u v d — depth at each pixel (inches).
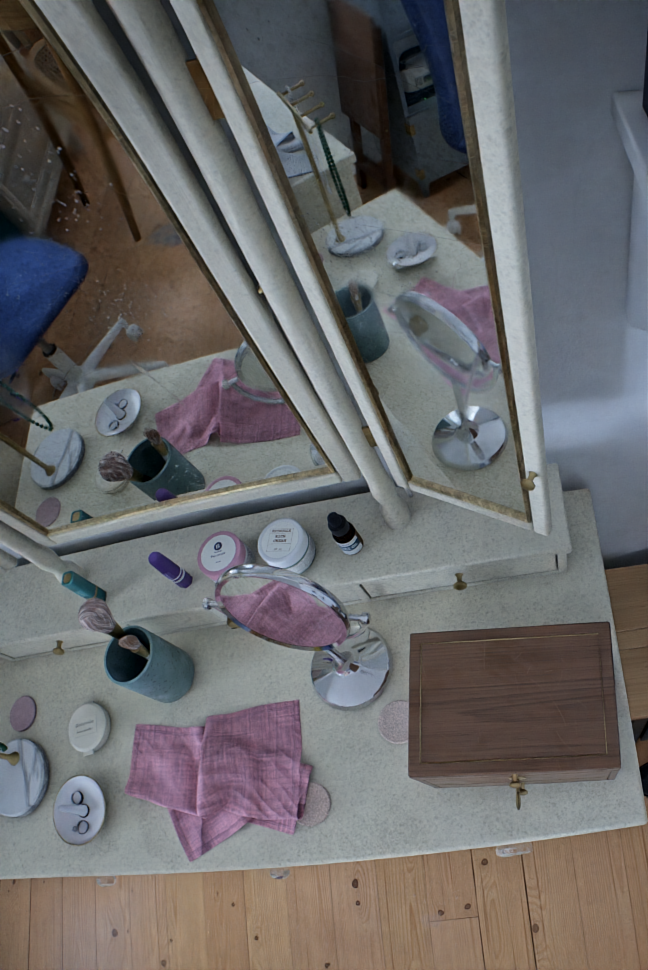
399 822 29.77
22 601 30.99
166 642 30.64
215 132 12.18
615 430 31.91
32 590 31.19
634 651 42.71
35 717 32.17
